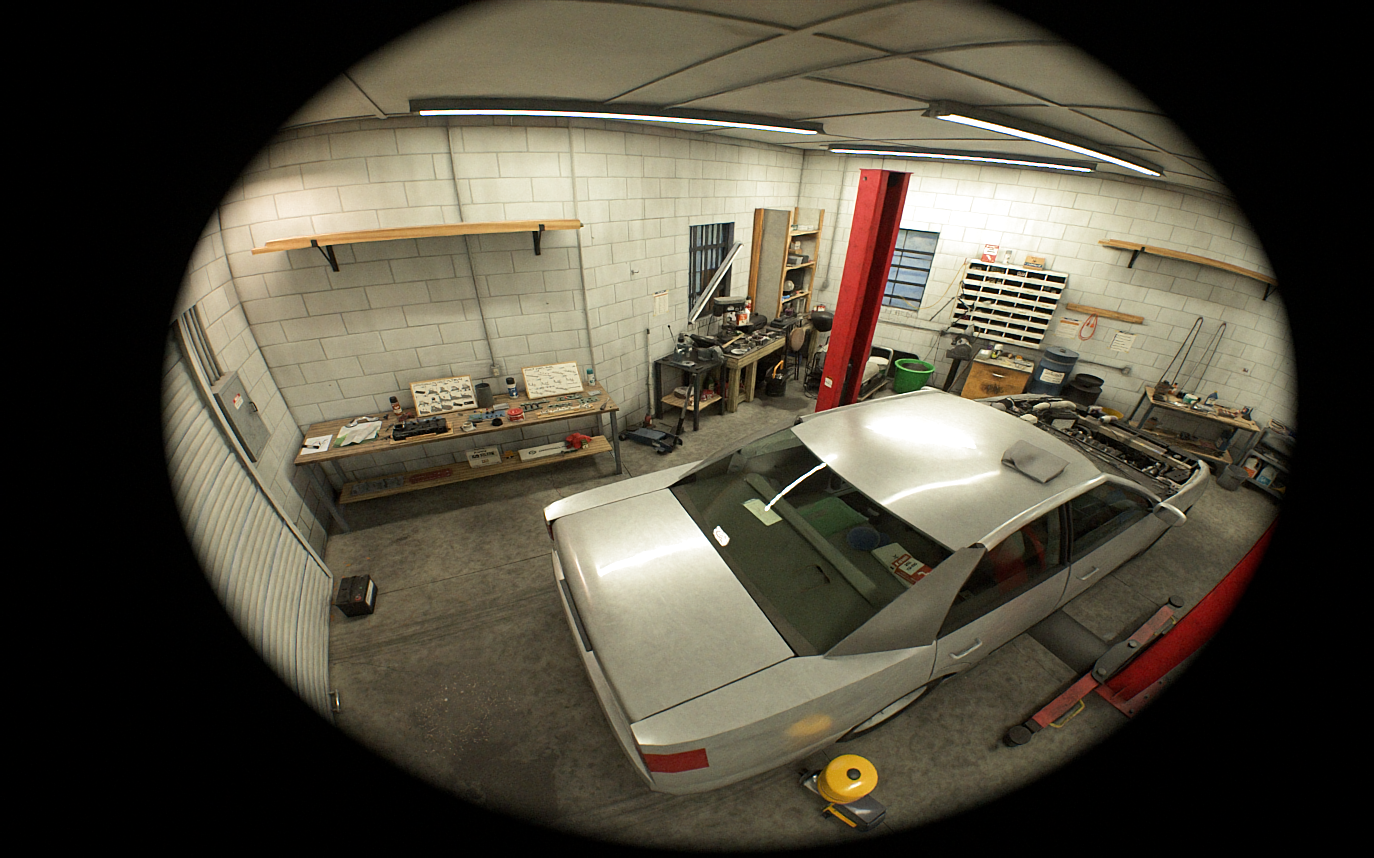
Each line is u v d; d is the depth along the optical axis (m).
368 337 3.270
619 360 4.458
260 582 2.070
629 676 1.646
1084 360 5.241
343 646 2.486
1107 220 4.465
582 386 4.087
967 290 5.406
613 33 1.159
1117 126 1.794
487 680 2.420
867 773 1.626
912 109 2.200
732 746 1.493
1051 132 2.229
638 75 1.743
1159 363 4.828
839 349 3.919
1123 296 4.729
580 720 2.256
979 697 2.424
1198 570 3.271
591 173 3.380
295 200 2.582
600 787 1.928
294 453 3.162
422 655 2.517
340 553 3.184
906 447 2.506
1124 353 4.986
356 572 3.040
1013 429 2.744
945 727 2.262
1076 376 5.180
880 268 3.669
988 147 3.617
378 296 3.155
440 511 3.708
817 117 2.783
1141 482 3.094
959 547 1.942
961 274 5.534
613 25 1.083
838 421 2.801
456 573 3.130
